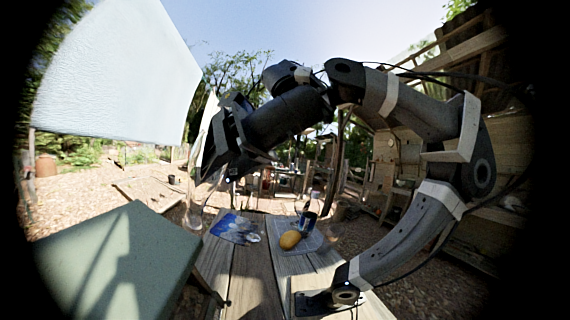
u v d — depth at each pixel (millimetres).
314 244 350
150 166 2012
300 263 241
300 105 129
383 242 71
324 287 110
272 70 154
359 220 1607
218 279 116
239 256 246
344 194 3683
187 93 296
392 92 59
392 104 67
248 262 227
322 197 3370
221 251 241
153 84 99
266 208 2252
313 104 127
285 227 494
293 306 64
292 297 92
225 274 144
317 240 378
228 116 134
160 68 94
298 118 135
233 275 151
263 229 458
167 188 1424
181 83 227
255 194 3006
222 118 129
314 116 136
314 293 93
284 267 223
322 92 128
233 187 1829
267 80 162
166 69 118
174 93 212
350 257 693
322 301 61
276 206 2426
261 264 229
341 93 130
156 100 138
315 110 131
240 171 205
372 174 2167
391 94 60
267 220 550
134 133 85
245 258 244
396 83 50
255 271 191
